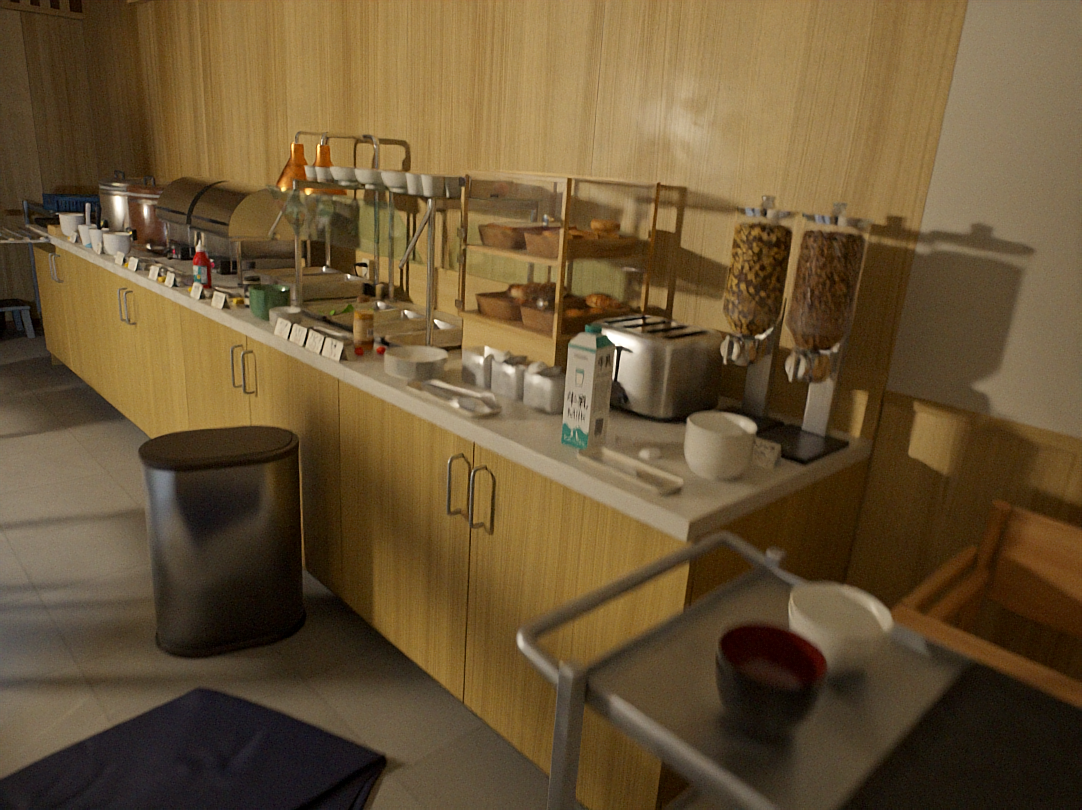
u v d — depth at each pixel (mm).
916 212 1622
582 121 2244
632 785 1529
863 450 1736
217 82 3979
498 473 1675
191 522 2073
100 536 2819
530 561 1645
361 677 2164
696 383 1793
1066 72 1398
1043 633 1579
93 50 5328
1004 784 744
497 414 1755
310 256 3264
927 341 1650
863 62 1650
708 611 1025
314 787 1752
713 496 1391
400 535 2023
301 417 2335
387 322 2542
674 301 2113
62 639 2237
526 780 1845
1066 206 1432
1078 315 1446
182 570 2111
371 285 2983
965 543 1662
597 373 1521
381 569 2129
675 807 1125
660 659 918
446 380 1992
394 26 2818
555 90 2300
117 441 3696
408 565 2019
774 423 1783
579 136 2262
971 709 849
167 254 3775
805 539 1643
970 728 819
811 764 769
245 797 1712
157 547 2108
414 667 2222
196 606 2151
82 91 5523
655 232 2121
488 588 1774
